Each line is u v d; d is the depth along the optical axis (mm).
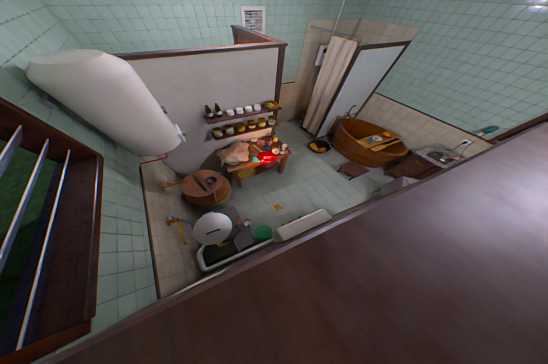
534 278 207
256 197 2465
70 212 677
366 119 3080
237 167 1967
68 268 547
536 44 1397
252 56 1326
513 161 350
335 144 3136
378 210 265
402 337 169
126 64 793
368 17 2311
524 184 309
